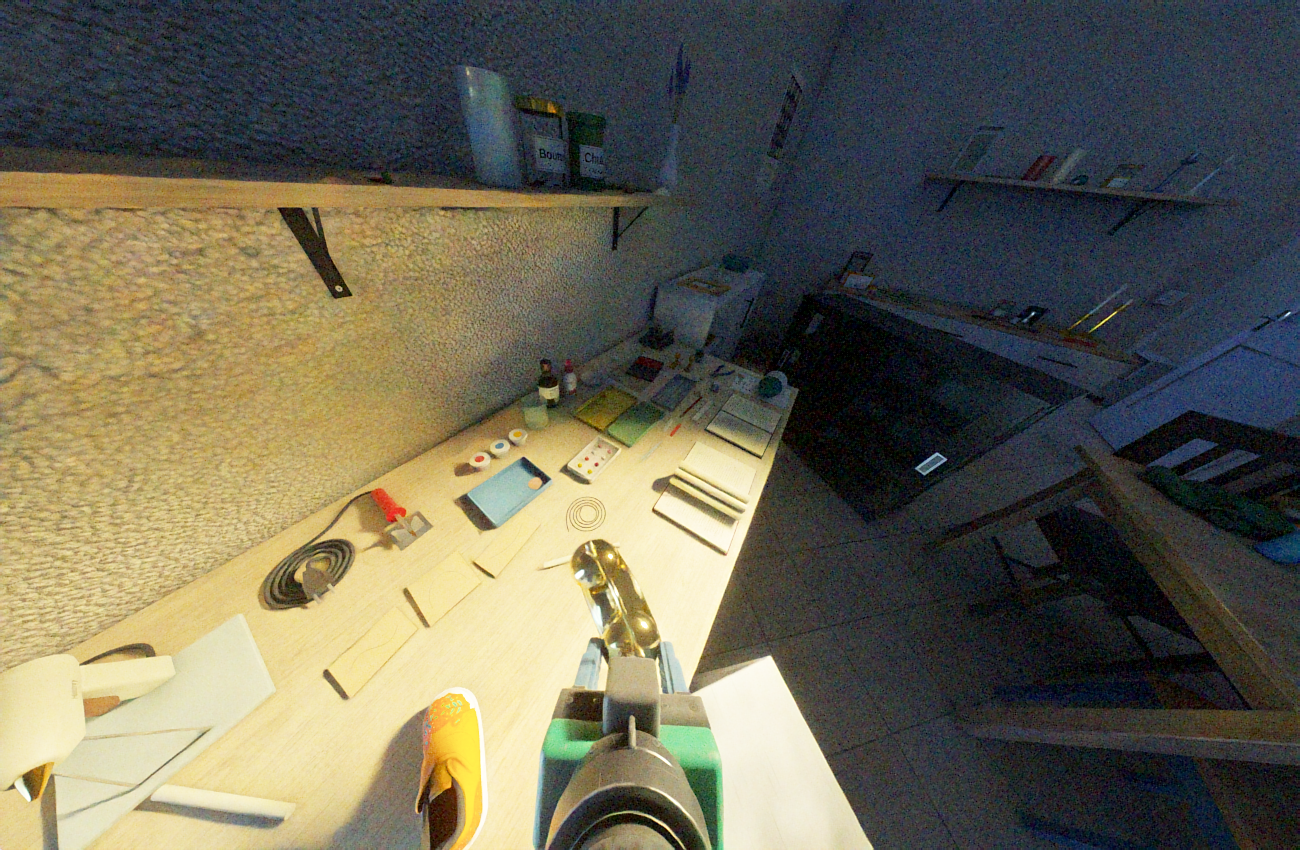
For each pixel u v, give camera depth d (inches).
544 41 19.83
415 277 19.95
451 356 24.76
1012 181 60.26
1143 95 52.50
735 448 31.13
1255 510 28.76
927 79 63.95
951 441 45.69
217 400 15.18
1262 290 93.87
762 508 60.08
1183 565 26.07
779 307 105.33
